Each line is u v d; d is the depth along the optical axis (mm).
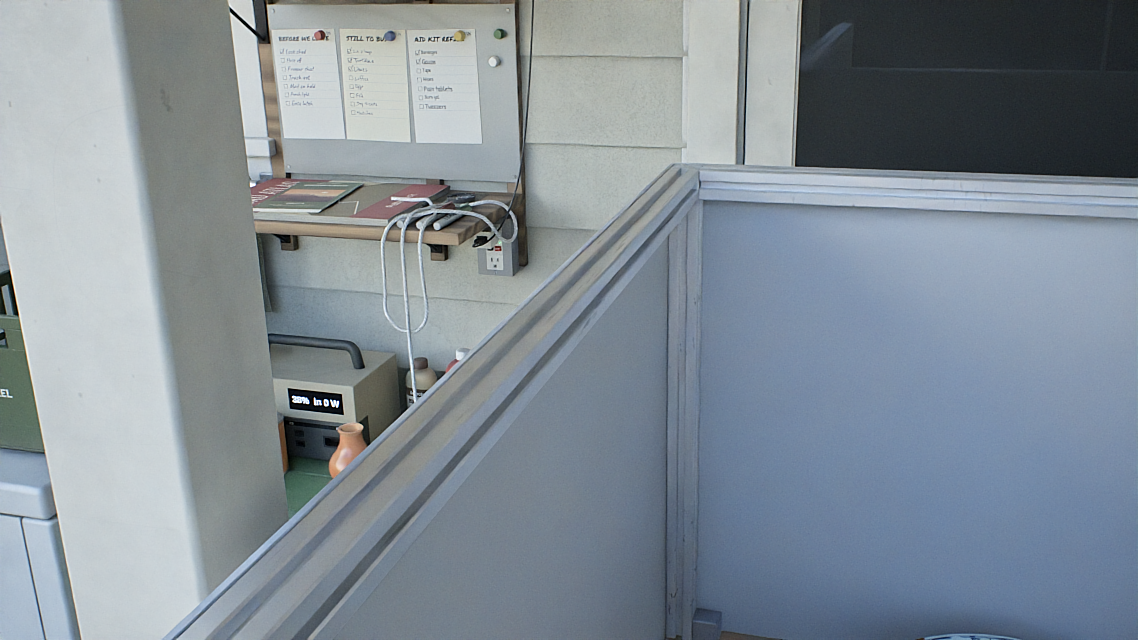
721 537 1677
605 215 2161
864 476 1581
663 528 1633
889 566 1614
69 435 589
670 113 2061
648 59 2049
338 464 1945
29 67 523
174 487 578
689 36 1983
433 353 2378
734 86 1986
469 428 731
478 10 2090
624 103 2083
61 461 597
